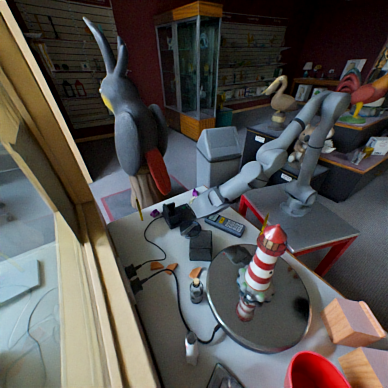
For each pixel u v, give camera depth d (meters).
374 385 0.355
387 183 2.419
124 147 0.860
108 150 3.299
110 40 3.118
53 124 0.523
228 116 3.662
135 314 0.427
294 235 0.717
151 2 3.192
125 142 0.839
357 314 0.429
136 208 1.135
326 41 5.229
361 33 4.681
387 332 0.484
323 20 5.156
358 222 1.866
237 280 0.511
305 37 5.580
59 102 3.149
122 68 0.751
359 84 1.901
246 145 2.263
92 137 3.659
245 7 4.132
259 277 0.437
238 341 0.435
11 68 0.437
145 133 0.862
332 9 4.960
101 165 2.846
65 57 2.930
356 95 1.896
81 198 0.672
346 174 1.891
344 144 2.058
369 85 1.843
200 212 0.614
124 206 1.163
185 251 0.662
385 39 4.425
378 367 0.361
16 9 2.519
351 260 1.525
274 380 0.409
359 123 1.971
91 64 3.129
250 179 0.533
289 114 5.263
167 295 0.542
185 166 2.822
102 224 0.598
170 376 0.412
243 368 0.422
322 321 0.494
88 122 3.502
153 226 0.760
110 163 2.900
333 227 0.752
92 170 2.721
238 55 4.591
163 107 4.167
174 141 3.660
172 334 0.469
